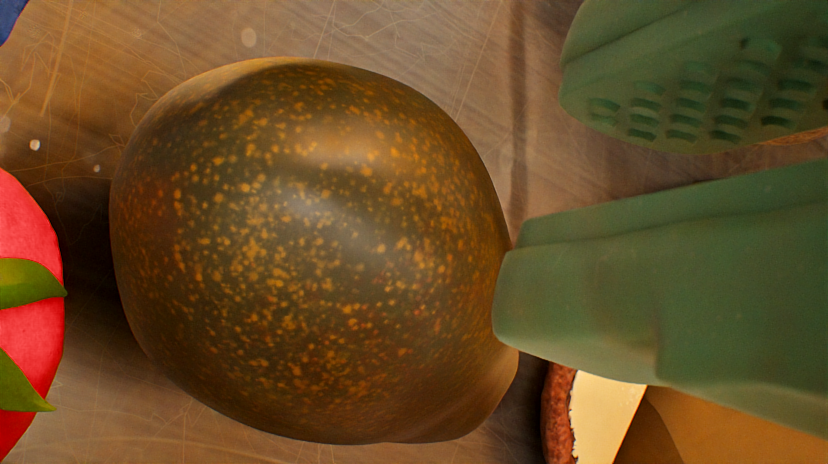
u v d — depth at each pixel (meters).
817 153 0.398
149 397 0.239
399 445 0.283
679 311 0.081
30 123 0.220
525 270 0.108
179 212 0.184
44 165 0.222
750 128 0.110
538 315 0.104
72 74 0.225
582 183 0.321
